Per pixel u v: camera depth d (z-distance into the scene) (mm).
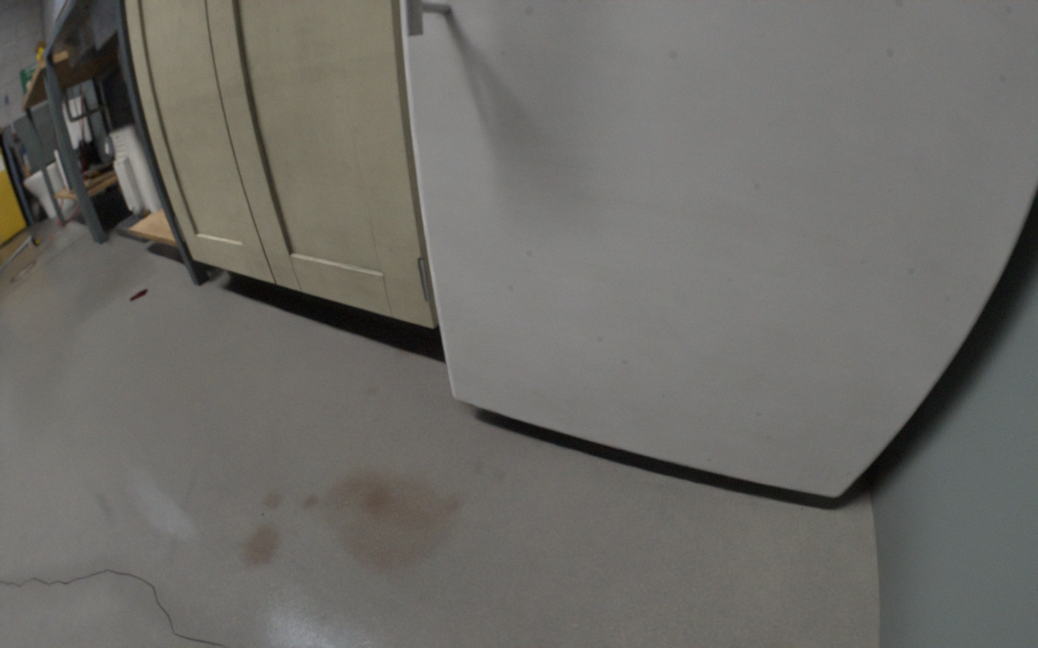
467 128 289
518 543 404
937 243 197
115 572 293
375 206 455
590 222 301
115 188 1930
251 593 328
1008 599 123
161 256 966
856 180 206
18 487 320
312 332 682
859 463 331
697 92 218
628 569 377
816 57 175
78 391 521
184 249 752
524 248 336
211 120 468
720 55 199
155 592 294
